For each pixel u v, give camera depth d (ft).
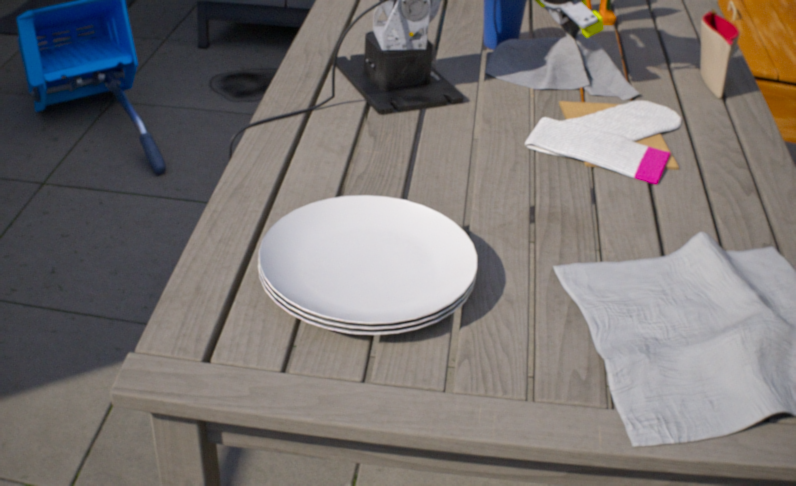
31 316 6.886
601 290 3.386
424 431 2.798
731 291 3.321
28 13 8.585
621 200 3.898
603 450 2.762
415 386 2.957
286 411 2.833
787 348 3.057
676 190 3.992
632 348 3.065
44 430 5.966
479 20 5.404
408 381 2.969
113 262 7.491
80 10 9.135
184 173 8.628
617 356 3.005
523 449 2.780
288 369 6.611
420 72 4.537
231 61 10.622
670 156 4.204
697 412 2.888
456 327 7.073
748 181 4.097
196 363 2.979
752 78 5.032
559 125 4.321
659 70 5.006
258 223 3.632
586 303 3.318
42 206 8.091
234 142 9.127
